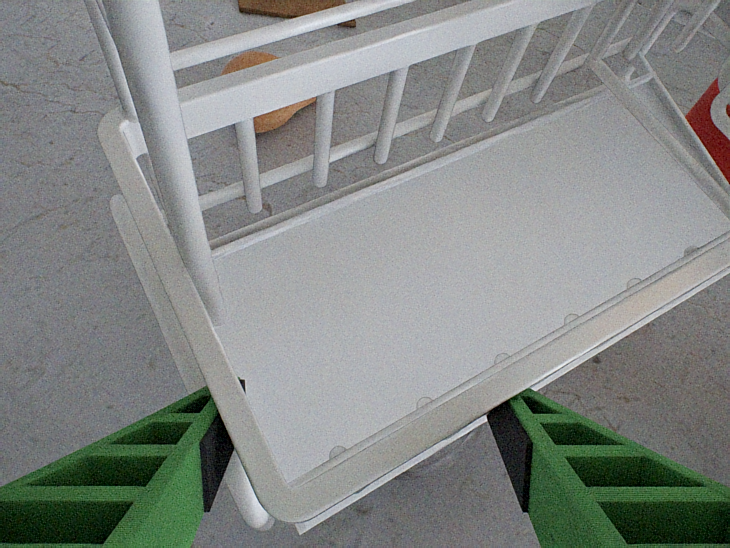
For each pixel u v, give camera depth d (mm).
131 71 62
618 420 379
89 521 71
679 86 659
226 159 464
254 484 88
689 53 713
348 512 315
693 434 382
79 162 436
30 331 348
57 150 440
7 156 428
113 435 88
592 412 380
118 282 379
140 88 64
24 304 358
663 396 397
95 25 98
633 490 73
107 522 71
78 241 393
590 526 65
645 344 422
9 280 366
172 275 103
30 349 341
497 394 100
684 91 654
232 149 473
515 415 98
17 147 435
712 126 291
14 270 371
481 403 99
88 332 354
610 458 82
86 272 379
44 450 308
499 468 345
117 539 62
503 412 102
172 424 94
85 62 508
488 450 351
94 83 493
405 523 317
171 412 97
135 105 67
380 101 546
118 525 65
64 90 481
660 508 71
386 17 642
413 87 569
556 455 82
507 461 99
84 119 465
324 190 462
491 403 99
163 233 107
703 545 62
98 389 333
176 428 94
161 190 83
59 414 321
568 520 72
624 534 72
